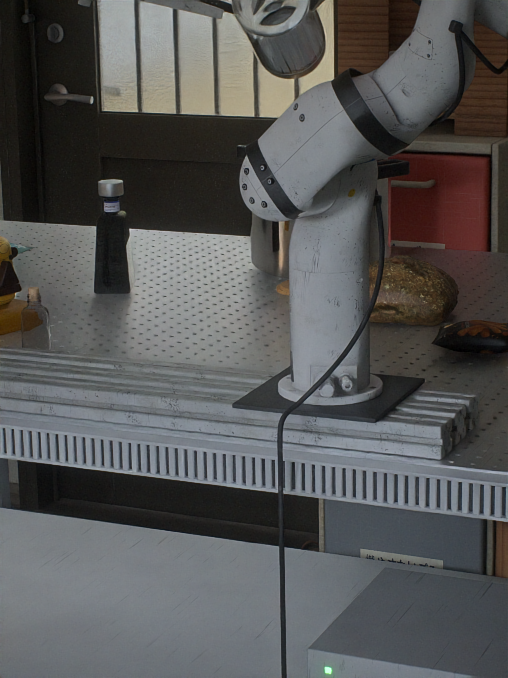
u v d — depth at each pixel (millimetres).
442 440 1993
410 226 3241
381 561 3282
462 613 2691
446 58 1849
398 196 3237
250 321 2647
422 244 3239
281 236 2889
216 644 2938
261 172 1945
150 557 3325
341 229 2023
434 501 1961
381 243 2025
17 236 3335
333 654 2562
